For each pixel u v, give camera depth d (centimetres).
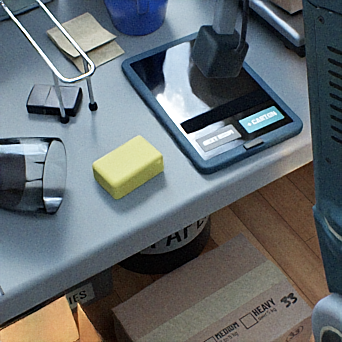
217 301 129.9
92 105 82.4
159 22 90.7
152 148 75.1
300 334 130.2
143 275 158.0
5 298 67.8
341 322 46.3
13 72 87.8
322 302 48.8
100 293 155.7
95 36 89.9
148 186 75.2
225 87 82.5
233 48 42.4
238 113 79.7
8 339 118.7
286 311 128.2
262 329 126.1
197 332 126.2
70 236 71.6
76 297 148.6
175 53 86.8
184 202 73.7
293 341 130.3
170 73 84.5
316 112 40.2
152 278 157.4
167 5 90.7
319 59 37.6
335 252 44.6
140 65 85.7
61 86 83.8
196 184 75.0
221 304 129.4
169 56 86.5
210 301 130.0
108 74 86.7
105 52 88.8
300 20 83.4
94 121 81.7
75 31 90.6
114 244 71.4
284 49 87.9
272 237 162.7
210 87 82.7
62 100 79.7
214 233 164.3
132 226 72.0
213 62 42.5
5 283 68.4
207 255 136.7
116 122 81.4
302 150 78.6
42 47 90.6
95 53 88.6
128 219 72.5
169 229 74.7
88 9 95.1
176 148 78.4
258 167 76.4
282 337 126.1
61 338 125.4
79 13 94.7
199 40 43.3
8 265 69.7
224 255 136.5
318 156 42.2
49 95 82.9
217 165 75.2
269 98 80.9
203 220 153.6
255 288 131.2
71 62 88.5
